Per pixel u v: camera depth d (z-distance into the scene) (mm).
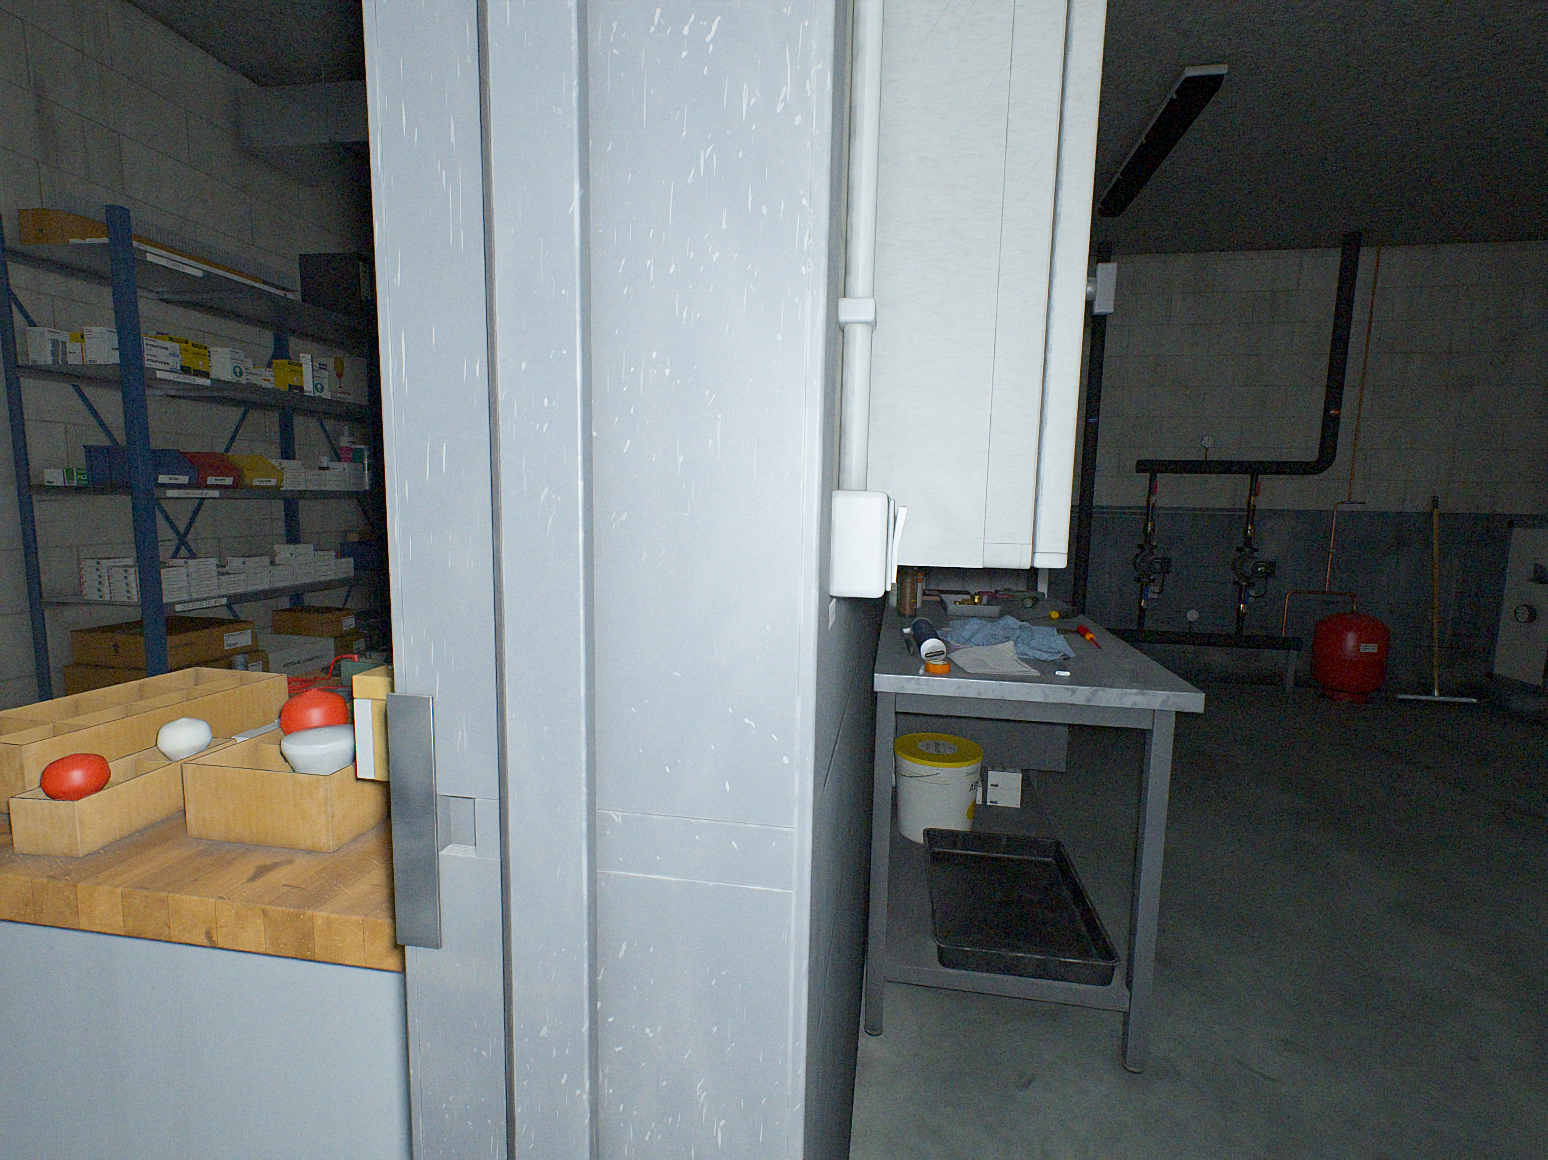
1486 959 1983
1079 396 4922
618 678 357
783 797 350
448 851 386
